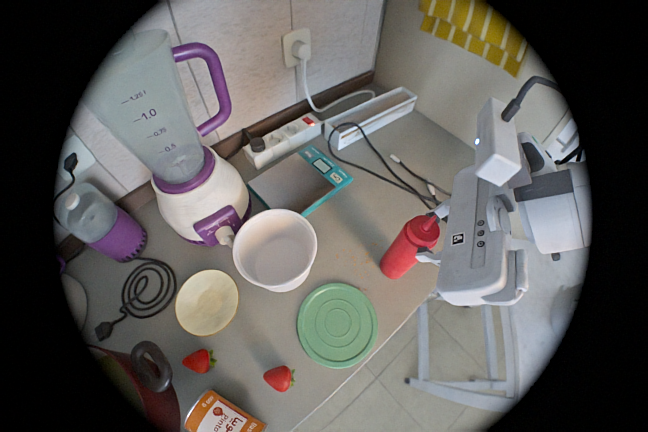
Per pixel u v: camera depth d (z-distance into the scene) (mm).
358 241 507
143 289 430
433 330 1229
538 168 198
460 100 616
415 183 591
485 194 284
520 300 525
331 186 546
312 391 367
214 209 413
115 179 467
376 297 449
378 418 1019
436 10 474
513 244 602
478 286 221
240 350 396
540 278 552
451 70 585
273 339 407
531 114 488
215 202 410
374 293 452
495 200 257
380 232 519
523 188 206
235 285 434
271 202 521
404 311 436
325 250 495
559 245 192
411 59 656
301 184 547
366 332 408
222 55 449
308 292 451
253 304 437
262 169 603
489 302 216
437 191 580
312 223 527
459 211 298
